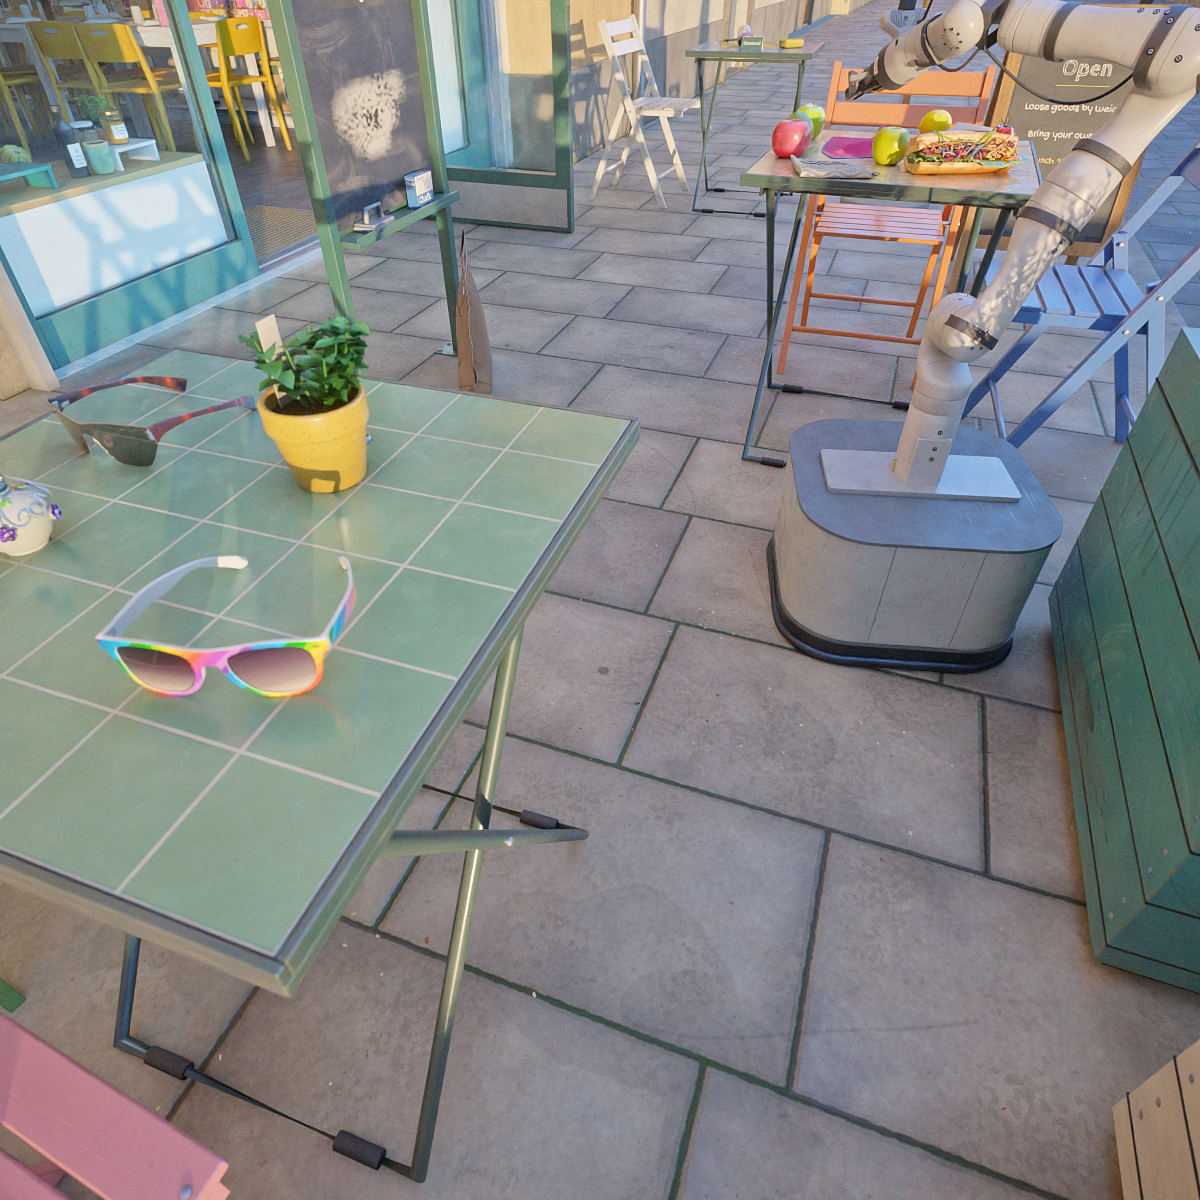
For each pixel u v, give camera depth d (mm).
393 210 2212
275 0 1647
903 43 1327
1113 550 1292
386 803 434
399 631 545
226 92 4992
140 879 400
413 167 2243
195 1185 507
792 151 1735
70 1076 557
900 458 1454
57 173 2804
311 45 1779
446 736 490
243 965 366
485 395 834
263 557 613
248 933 377
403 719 482
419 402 823
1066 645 1413
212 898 392
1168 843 905
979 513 1395
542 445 749
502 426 780
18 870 404
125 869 404
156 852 412
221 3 6183
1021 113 2827
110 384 787
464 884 830
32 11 5760
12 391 2470
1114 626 1213
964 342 1259
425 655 526
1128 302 1749
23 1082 555
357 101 1961
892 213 2351
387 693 499
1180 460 1115
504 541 627
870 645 1479
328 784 445
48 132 5825
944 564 1343
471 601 570
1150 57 1048
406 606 566
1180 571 1035
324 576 594
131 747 467
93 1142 526
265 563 607
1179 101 1096
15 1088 552
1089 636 1310
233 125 5553
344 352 624
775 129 1735
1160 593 1079
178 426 785
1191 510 1044
